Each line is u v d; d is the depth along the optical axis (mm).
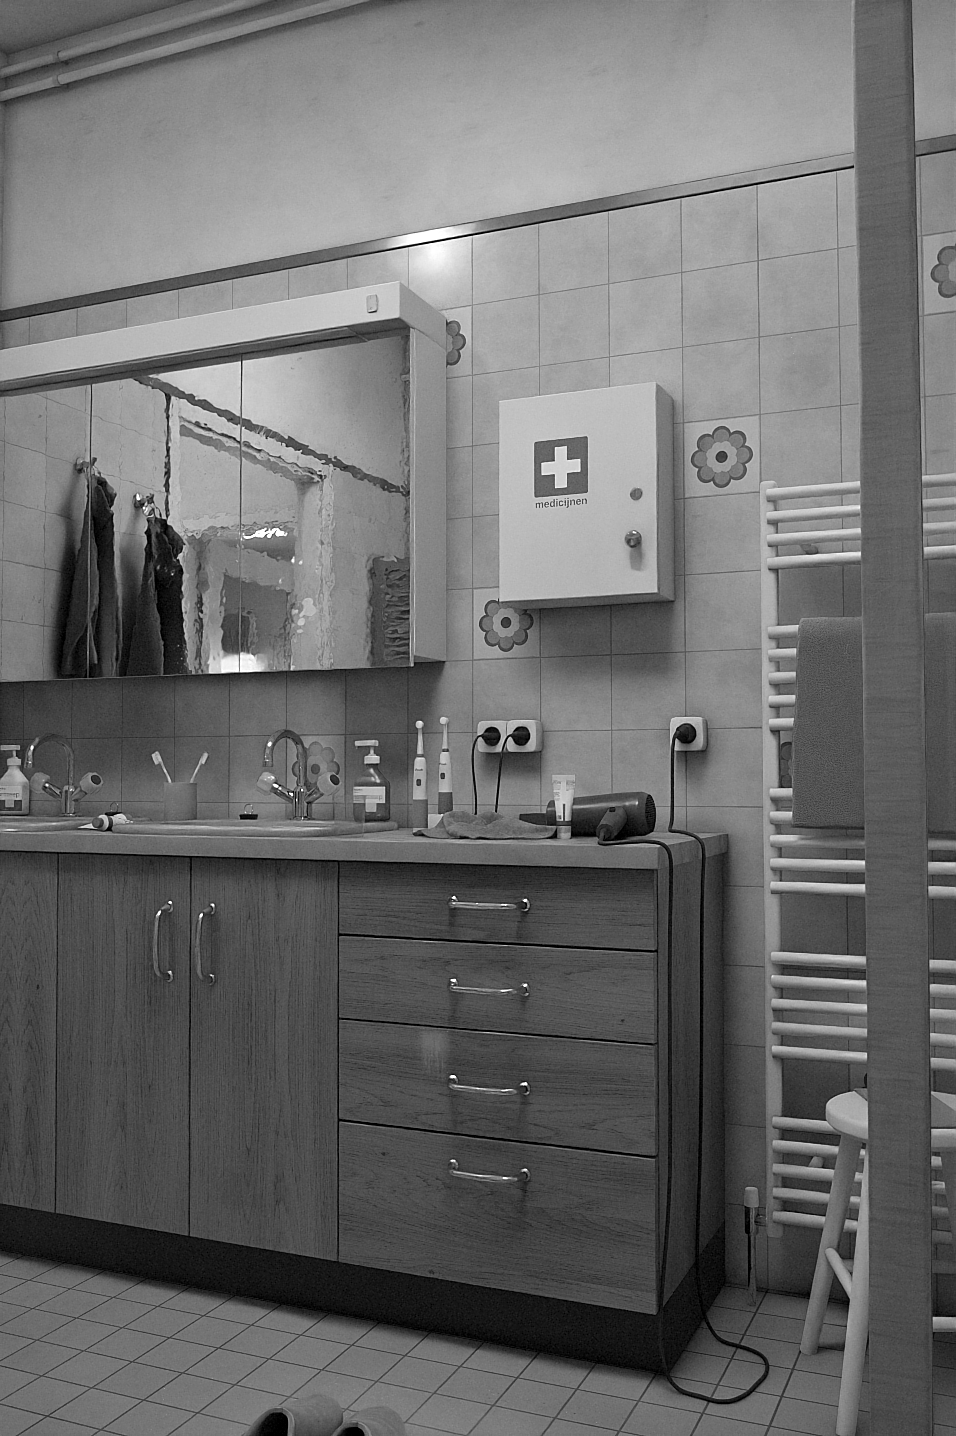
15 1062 2531
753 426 2483
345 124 2880
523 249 2687
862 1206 1929
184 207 3047
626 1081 2042
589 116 2650
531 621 2650
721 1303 2350
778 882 2332
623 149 2618
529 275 2679
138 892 2428
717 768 2488
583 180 2650
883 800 679
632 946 2046
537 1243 2091
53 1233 2567
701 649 2508
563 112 2673
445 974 2172
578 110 2660
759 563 2470
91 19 3134
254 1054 2315
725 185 2518
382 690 2781
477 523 2706
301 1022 2279
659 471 2446
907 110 686
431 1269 2163
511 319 2692
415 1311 2249
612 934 2059
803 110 2476
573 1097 2075
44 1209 2490
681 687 2521
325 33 2910
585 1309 2127
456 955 2165
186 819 2758
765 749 2356
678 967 2161
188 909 2382
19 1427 1898
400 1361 2119
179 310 3029
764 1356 2119
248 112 2985
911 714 675
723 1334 2219
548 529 2510
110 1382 2043
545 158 2685
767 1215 2325
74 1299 2369
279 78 2954
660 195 2570
